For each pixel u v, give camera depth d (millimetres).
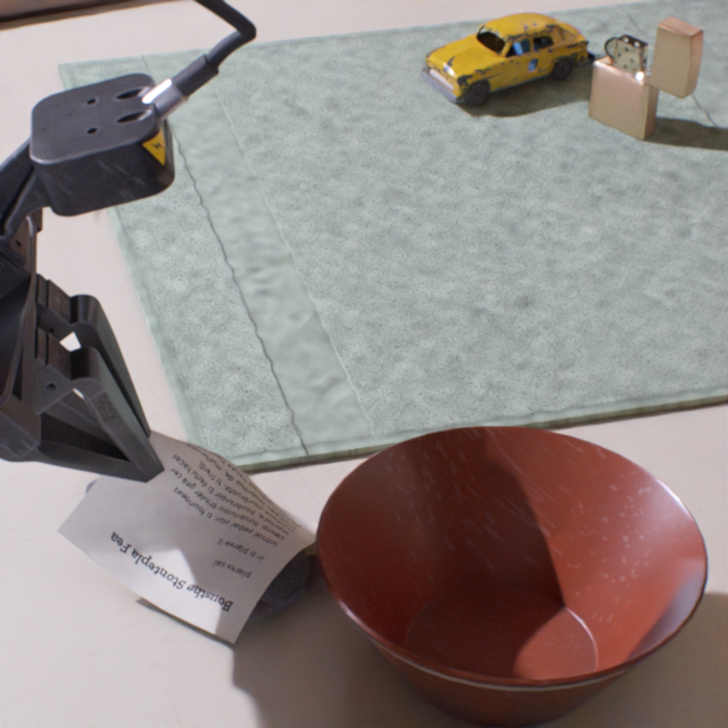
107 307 1046
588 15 1295
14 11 1280
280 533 877
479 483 878
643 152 1166
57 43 1262
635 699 838
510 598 878
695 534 826
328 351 1013
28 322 811
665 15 1297
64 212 765
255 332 1024
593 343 1022
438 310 1042
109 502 876
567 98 1212
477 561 882
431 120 1189
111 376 834
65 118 771
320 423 968
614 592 856
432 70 1207
